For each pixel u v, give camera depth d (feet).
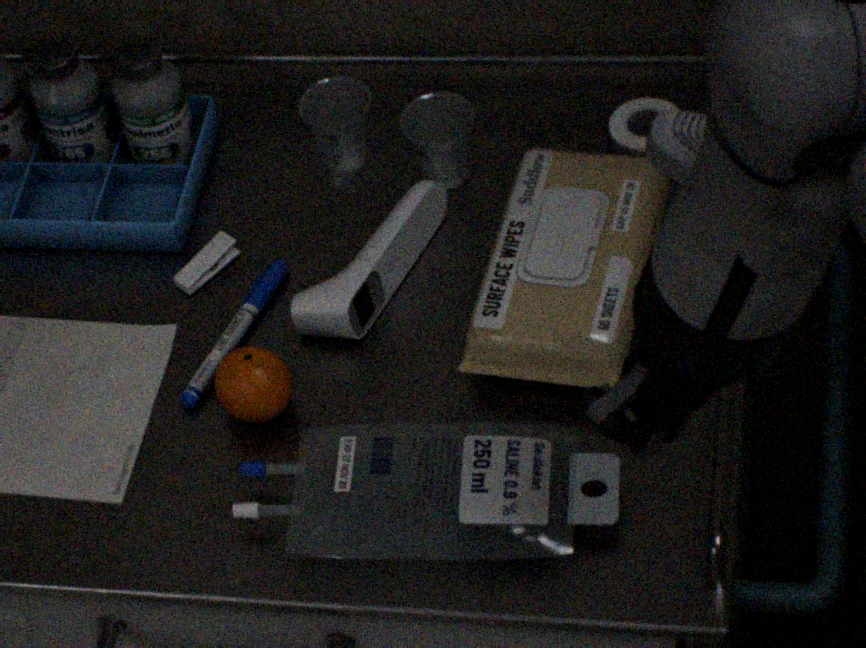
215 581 4.100
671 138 3.076
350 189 4.715
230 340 4.439
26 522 4.266
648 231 4.328
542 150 4.487
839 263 4.655
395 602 4.003
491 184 4.656
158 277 4.639
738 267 2.843
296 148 4.826
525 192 4.406
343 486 4.049
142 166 4.765
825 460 4.340
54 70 4.638
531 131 4.740
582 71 4.907
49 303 4.642
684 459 4.105
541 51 4.714
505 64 4.734
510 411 4.248
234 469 4.267
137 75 4.602
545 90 4.816
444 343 4.388
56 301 4.642
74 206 4.803
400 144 4.780
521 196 4.401
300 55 4.833
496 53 4.728
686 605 3.897
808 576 6.465
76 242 4.704
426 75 5.007
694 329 3.007
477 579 4.006
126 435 4.362
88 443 4.364
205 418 4.363
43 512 4.275
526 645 4.033
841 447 4.346
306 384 4.378
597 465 4.056
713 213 2.800
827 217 2.737
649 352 3.139
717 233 2.818
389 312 4.467
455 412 4.269
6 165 4.847
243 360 4.229
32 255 4.744
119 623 4.230
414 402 4.302
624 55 4.660
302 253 4.615
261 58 4.856
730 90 2.514
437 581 4.018
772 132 2.503
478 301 4.255
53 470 4.333
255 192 4.757
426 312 4.450
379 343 4.417
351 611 4.021
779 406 5.803
